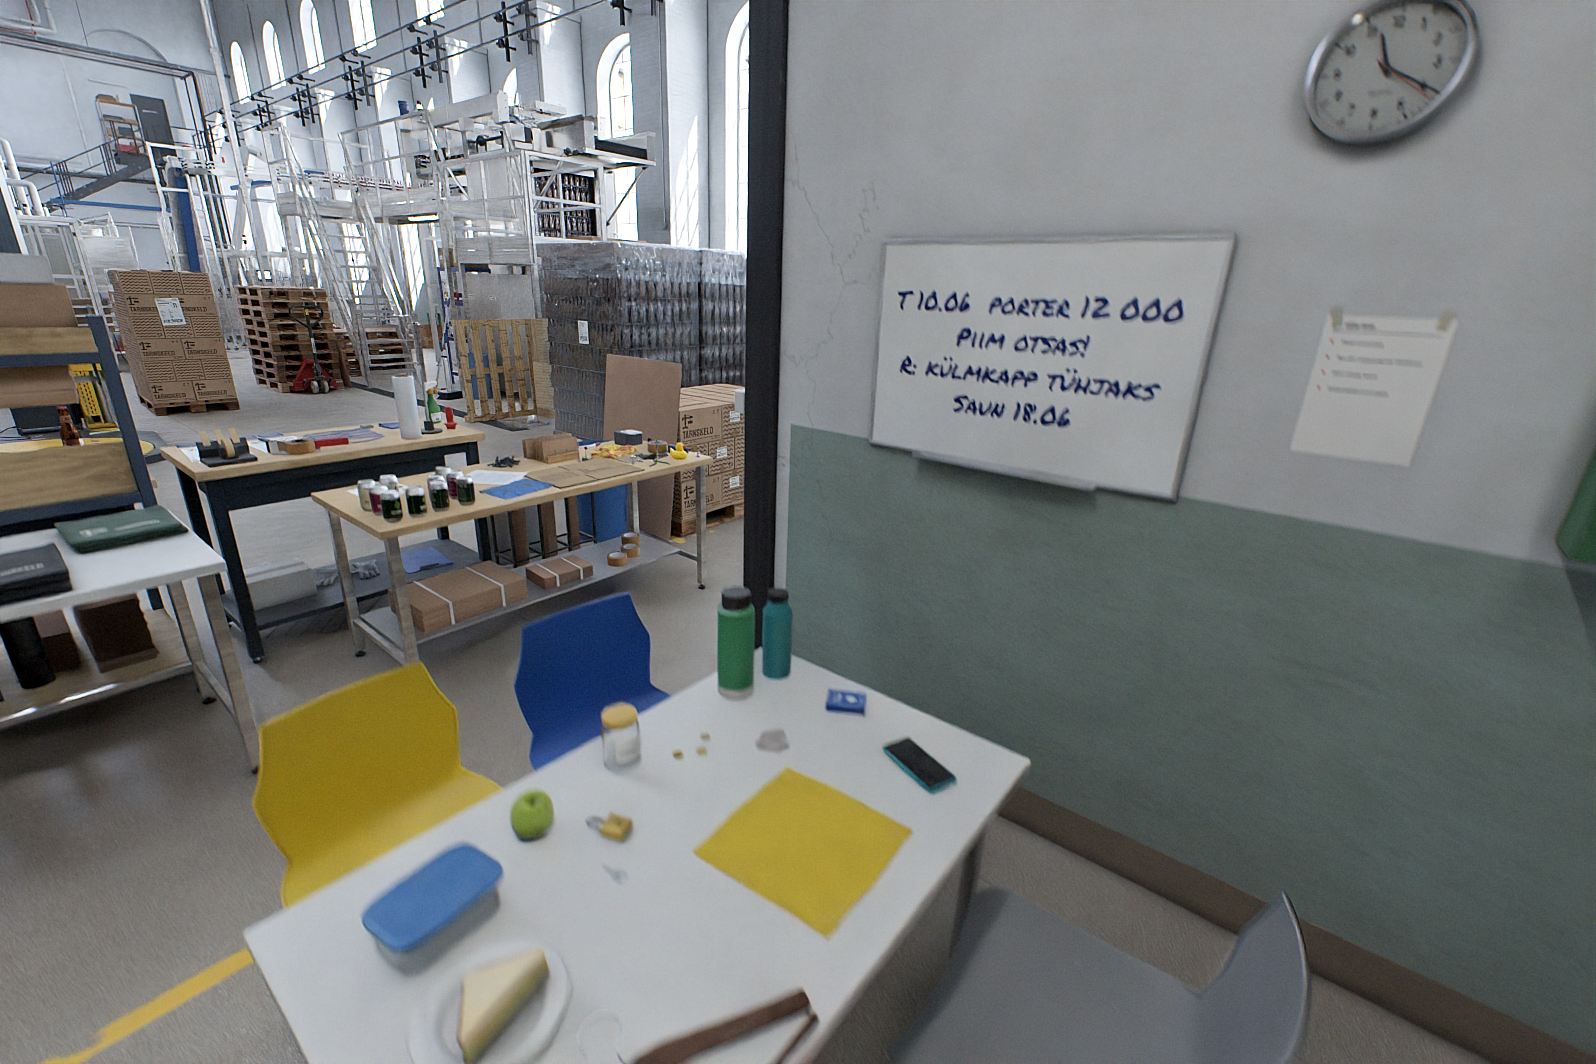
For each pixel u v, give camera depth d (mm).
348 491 2944
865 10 1950
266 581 3168
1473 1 1241
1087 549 1920
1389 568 1511
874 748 1486
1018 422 1944
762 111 2225
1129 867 2072
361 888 1106
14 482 2321
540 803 1209
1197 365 1636
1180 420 1687
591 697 1991
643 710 2047
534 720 1849
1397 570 1503
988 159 1836
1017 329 1883
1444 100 1265
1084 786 2101
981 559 2136
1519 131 1243
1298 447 1560
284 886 1393
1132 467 1782
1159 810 1970
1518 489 1354
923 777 1388
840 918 1079
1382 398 1449
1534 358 1299
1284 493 1599
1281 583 1646
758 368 2500
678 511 4755
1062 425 1869
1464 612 1449
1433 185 1328
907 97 1934
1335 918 1748
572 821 1257
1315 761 1691
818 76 2091
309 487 3110
